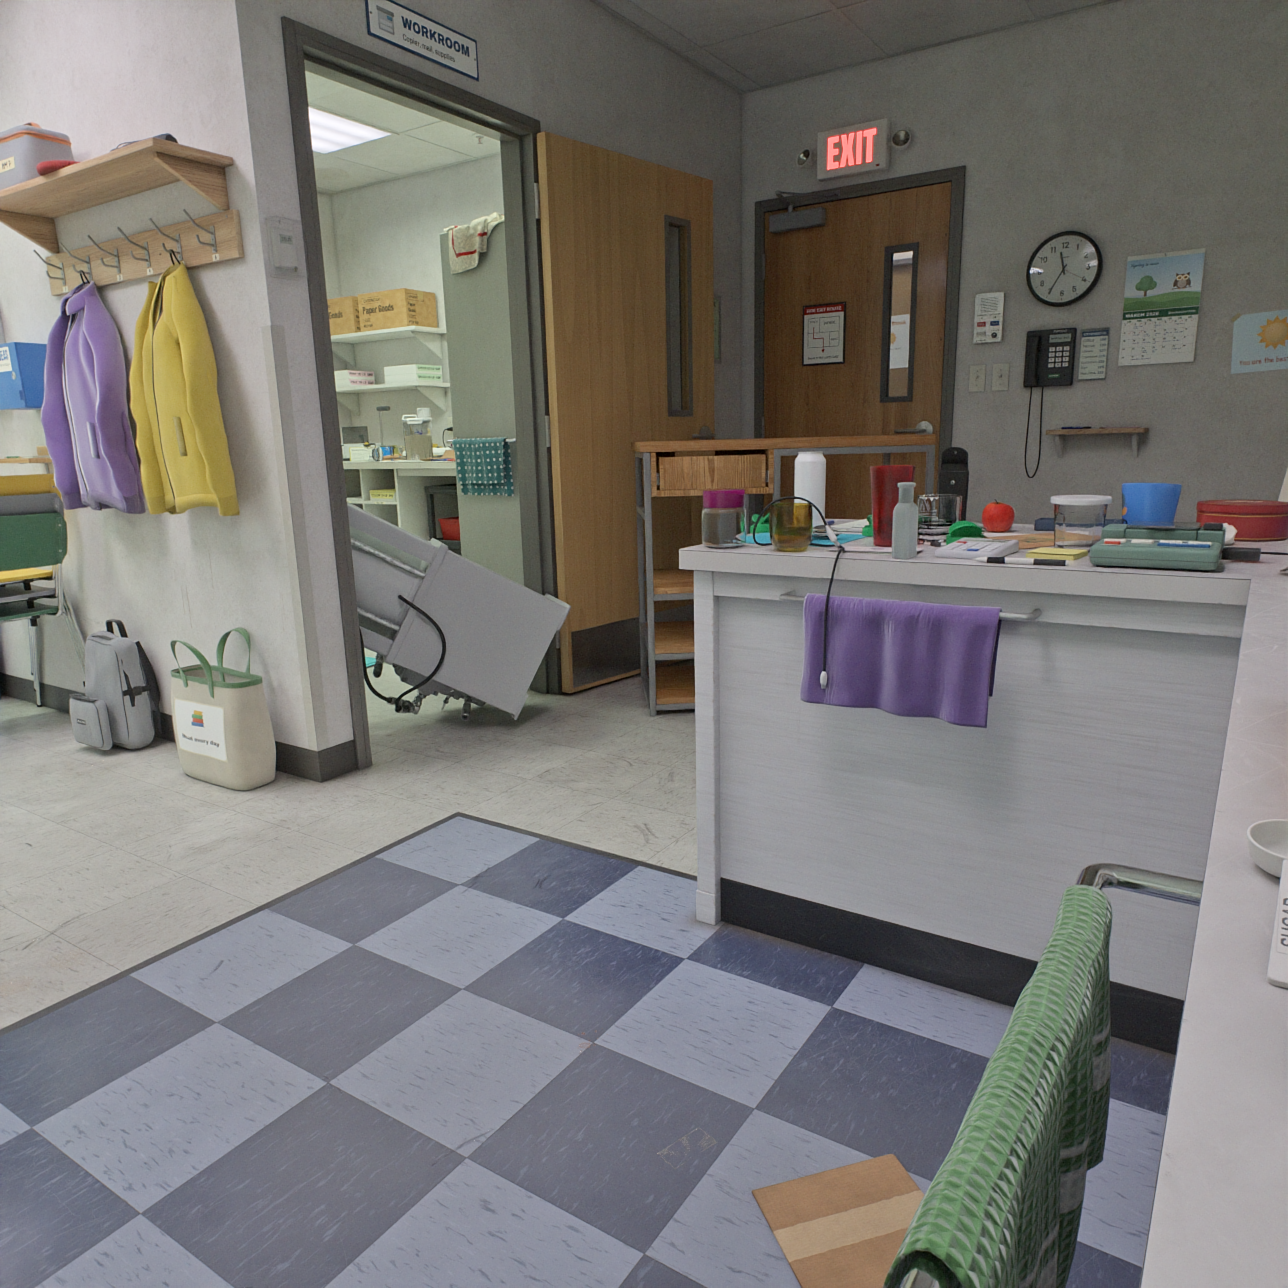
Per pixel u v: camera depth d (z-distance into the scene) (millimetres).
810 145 4338
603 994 1716
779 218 4423
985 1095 391
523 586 3525
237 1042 1603
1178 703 1407
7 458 3245
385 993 1736
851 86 4186
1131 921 1509
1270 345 3548
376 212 5903
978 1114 379
